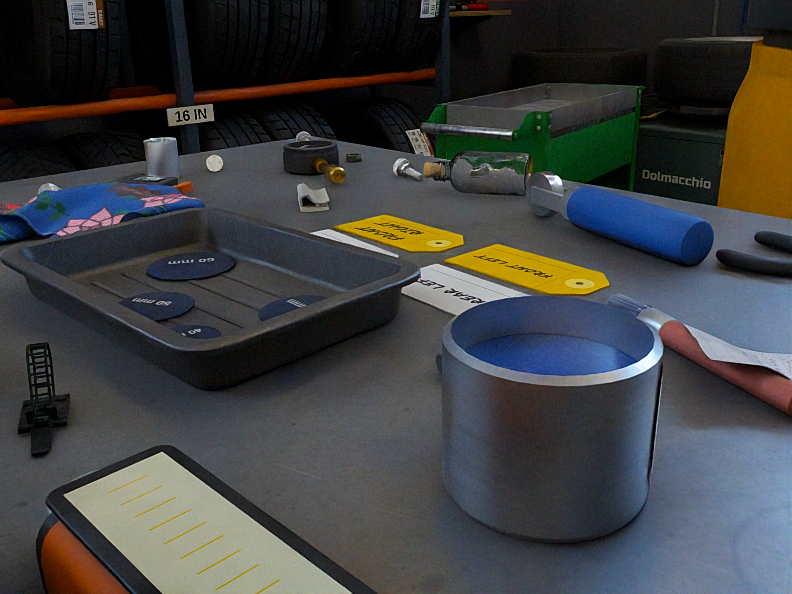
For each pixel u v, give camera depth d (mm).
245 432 331
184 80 2260
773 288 479
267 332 360
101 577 198
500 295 476
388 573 247
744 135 1159
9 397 367
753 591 235
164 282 508
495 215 660
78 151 2228
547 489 249
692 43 2726
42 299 480
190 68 2263
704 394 353
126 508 219
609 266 526
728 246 562
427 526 269
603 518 256
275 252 525
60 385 377
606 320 294
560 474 247
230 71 2342
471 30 3770
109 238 535
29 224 616
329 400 356
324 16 2430
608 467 249
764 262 497
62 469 308
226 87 2416
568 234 601
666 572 244
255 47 2334
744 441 315
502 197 720
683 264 518
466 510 271
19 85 2166
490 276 513
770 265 495
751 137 1134
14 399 365
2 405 359
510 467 251
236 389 369
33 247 500
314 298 462
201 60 2286
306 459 310
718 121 2914
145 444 324
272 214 681
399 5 2662
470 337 297
